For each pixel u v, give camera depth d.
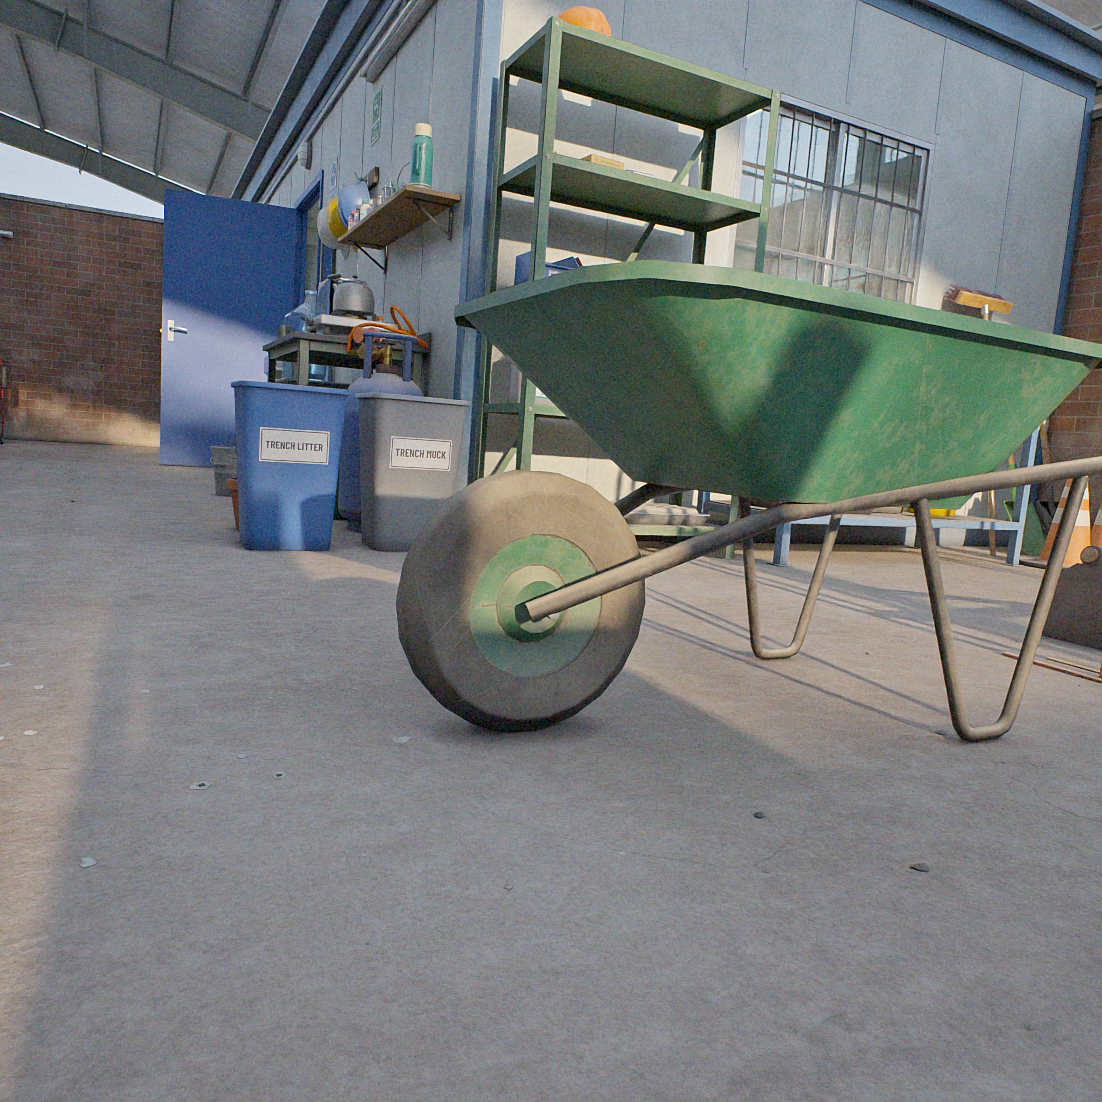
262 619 1.741
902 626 2.191
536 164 2.754
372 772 1.015
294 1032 0.571
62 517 3.055
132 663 1.372
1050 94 4.439
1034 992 0.675
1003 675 1.739
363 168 4.623
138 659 1.397
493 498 1.099
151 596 1.875
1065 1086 0.572
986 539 4.749
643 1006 0.626
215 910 0.706
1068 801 1.084
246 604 1.869
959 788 1.102
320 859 0.803
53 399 8.768
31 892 0.709
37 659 1.353
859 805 1.025
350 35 4.741
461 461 3.281
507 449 3.364
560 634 1.194
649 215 3.387
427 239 3.615
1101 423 4.569
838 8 3.746
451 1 3.369
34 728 1.067
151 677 1.308
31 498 3.574
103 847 0.792
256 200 8.534
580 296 0.992
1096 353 1.159
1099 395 4.579
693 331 0.935
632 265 0.879
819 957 0.704
